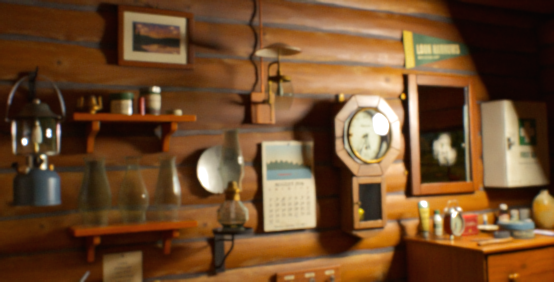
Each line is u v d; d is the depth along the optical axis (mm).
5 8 1846
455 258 2274
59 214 1893
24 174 1704
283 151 2276
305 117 2349
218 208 2156
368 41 2527
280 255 2261
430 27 2701
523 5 2880
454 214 2375
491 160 2766
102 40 1988
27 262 1835
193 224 1939
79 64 1940
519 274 2226
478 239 2358
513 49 2971
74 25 1941
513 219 2787
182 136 2106
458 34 2785
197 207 2119
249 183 2214
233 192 2011
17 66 1851
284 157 2277
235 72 2214
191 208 2108
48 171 1738
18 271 1817
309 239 2327
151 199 2036
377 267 2477
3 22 1840
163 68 2070
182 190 2087
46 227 1865
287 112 2310
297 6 2365
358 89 2488
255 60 2270
